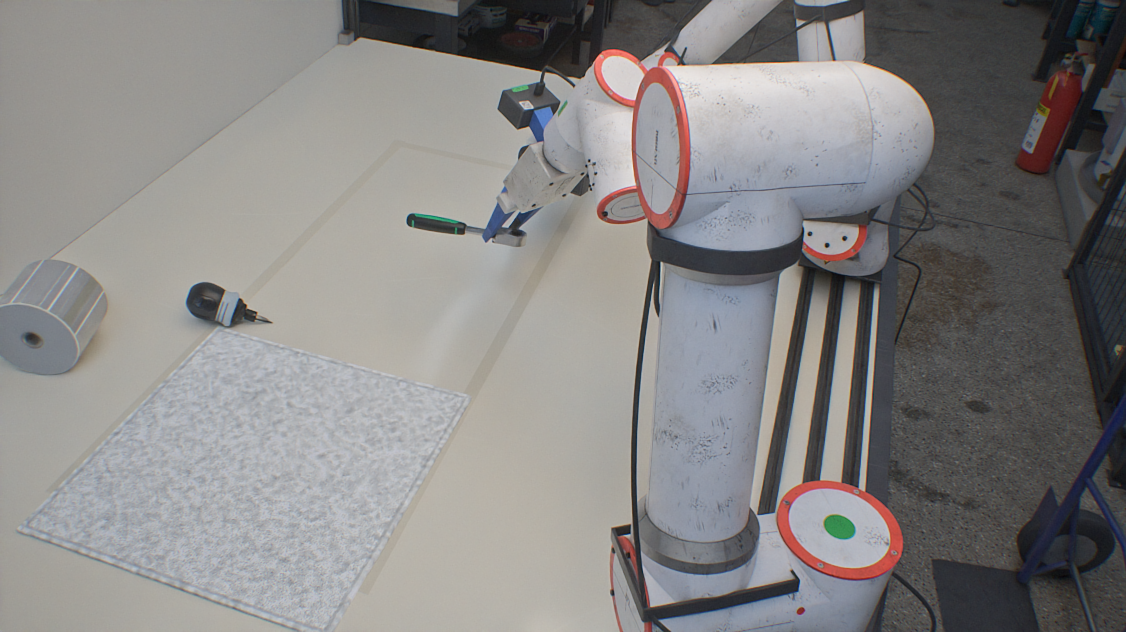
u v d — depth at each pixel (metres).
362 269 1.556
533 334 1.453
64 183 1.513
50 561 1.070
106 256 1.537
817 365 1.440
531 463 1.242
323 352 1.387
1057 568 2.074
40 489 1.150
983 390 2.659
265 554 1.094
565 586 1.093
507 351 1.417
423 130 1.954
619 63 1.100
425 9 2.304
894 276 1.651
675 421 0.766
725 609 0.829
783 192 0.664
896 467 2.397
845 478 1.230
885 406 1.381
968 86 4.378
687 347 0.733
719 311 0.710
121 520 1.117
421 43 3.672
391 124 1.965
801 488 0.916
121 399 1.282
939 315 2.929
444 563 1.107
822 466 1.272
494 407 1.320
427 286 1.531
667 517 0.808
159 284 1.488
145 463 1.190
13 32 1.343
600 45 4.059
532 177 1.221
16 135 1.394
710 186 0.647
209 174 1.761
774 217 0.670
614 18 4.743
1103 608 2.091
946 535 2.230
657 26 4.696
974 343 2.828
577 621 1.057
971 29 4.993
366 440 1.248
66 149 1.499
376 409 1.295
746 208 0.661
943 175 3.662
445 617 1.050
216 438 1.232
